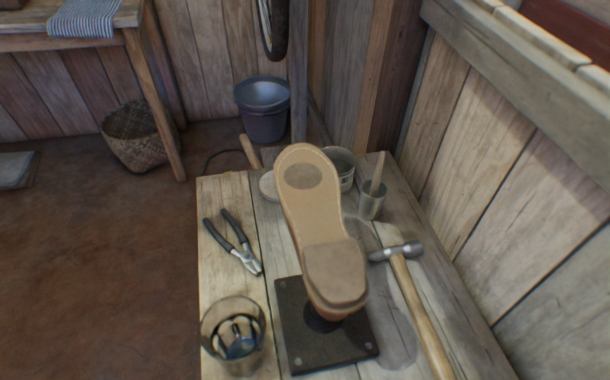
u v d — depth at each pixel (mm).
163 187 1619
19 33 1078
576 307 458
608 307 417
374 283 638
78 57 1579
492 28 488
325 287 406
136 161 1727
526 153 496
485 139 574
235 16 1589
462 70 604
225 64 1743
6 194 1580
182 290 1286
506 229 559
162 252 1391
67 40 1115
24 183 1594
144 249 1399
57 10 1106
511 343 591
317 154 580
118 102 1771
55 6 1125
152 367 1113
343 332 561
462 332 582
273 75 1843
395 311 604
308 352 540
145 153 1582
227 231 710
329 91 1460
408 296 601
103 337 1173
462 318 597
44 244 1409
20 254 1379
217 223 723
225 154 1772
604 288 418
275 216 736
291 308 586
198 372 1105
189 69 1724
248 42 1688
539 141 471
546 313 507
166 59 1611
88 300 1257
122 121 1736
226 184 795
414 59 726
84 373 1102
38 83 1626
